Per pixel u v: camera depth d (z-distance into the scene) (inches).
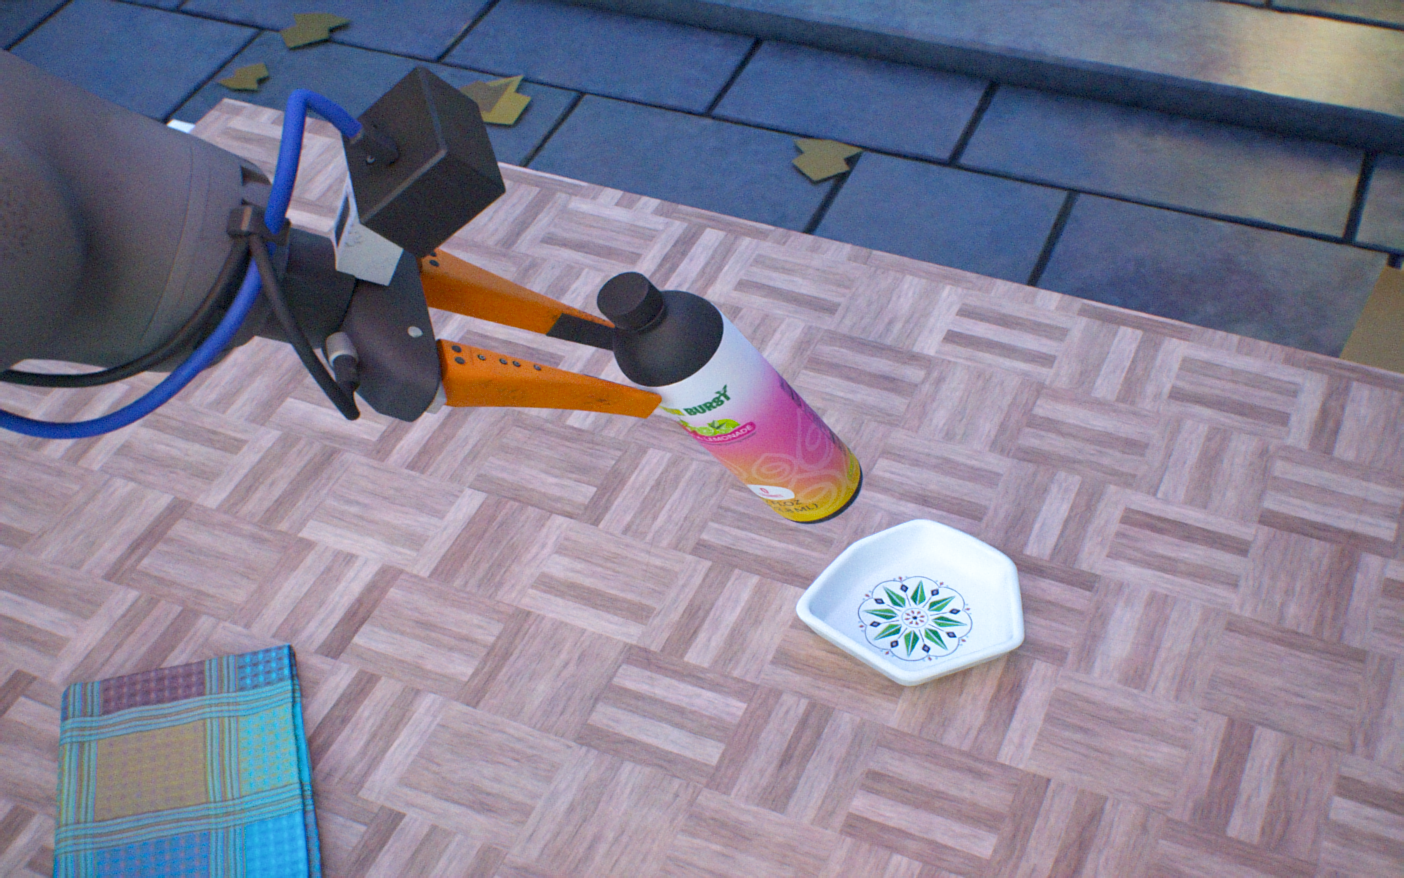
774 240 57.81
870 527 48.43
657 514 49.09
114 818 41.90
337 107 21.97
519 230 58.71
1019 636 43.68
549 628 46.26
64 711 44.30
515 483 50.17
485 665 45.45
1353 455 49.73
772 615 46.30
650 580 47.34
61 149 20.64
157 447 51.79
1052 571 47.04
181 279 21.96
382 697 44.83
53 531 49.48
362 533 48.98
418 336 24.33
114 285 21.53
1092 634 45.44
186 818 41.91
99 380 22.72
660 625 46.20
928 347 53.71
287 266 23.75
